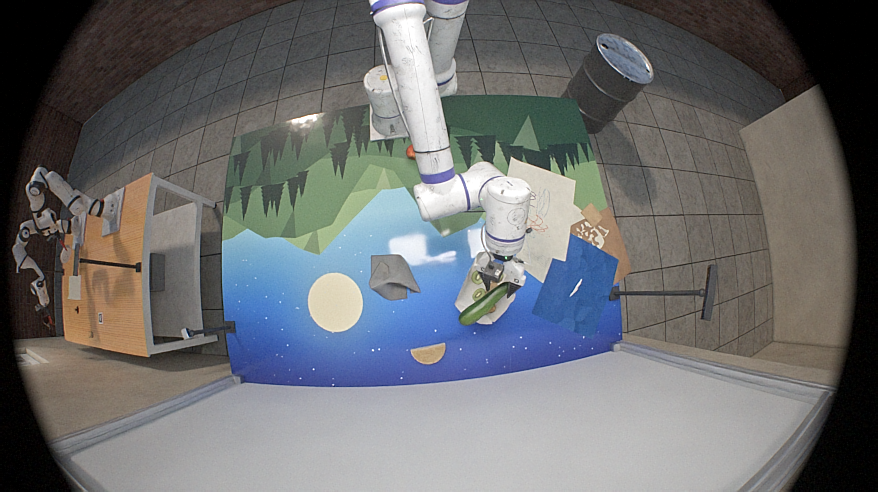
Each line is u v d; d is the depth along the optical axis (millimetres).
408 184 1142
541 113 1180
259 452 502
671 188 1882
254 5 2027
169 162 1949
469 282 1098
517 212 571
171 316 1553
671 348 987
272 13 2150
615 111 1572
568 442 487
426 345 1074
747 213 1862
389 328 1082
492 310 1020
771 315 1727
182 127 1990
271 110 1971
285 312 1089
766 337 1701
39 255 1514
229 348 1071
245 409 753
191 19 1786
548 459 445
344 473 461
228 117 1980
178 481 303
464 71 1990
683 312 1767
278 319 1086
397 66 479
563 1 2138
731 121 2000
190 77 2075
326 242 1119
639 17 2160
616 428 481
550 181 1141
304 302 1094
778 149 1412
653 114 1967
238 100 1998
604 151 1910
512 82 1977
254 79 2023
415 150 607
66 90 1301
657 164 1906
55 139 1565
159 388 868
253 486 367
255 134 1183
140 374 991
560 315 1081
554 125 1173
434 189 648
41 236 1552
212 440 508
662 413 463
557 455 450
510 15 2084
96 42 1114
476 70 1991
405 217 1127
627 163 1901
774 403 254
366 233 1122
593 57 1314
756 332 1715
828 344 821
